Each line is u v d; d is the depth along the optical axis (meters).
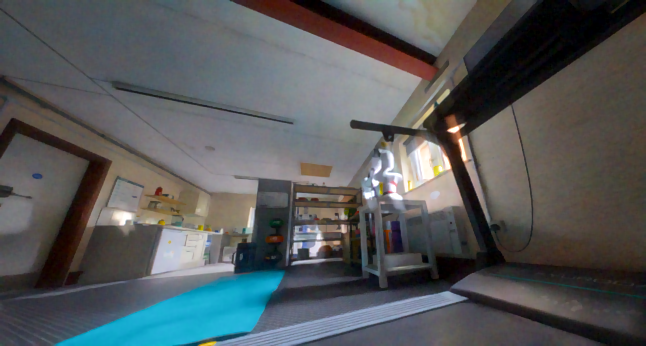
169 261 2.613
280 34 1.343
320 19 1.145
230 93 1.826
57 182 1.961
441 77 1.519
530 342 0.303
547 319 0.359
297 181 4.340
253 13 1.214
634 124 0.609
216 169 3.518
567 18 0.430
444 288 1.034
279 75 1.663
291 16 1.122
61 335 0.685
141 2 1.131
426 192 1.656
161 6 1.155
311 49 1.457
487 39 0.988
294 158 3.251
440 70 1.516
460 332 0.347
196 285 1.548
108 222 2.370
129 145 2.596
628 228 0.613
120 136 2.389
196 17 1.219
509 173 0.980
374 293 1.012
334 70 1.644
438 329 0.364
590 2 0.370
